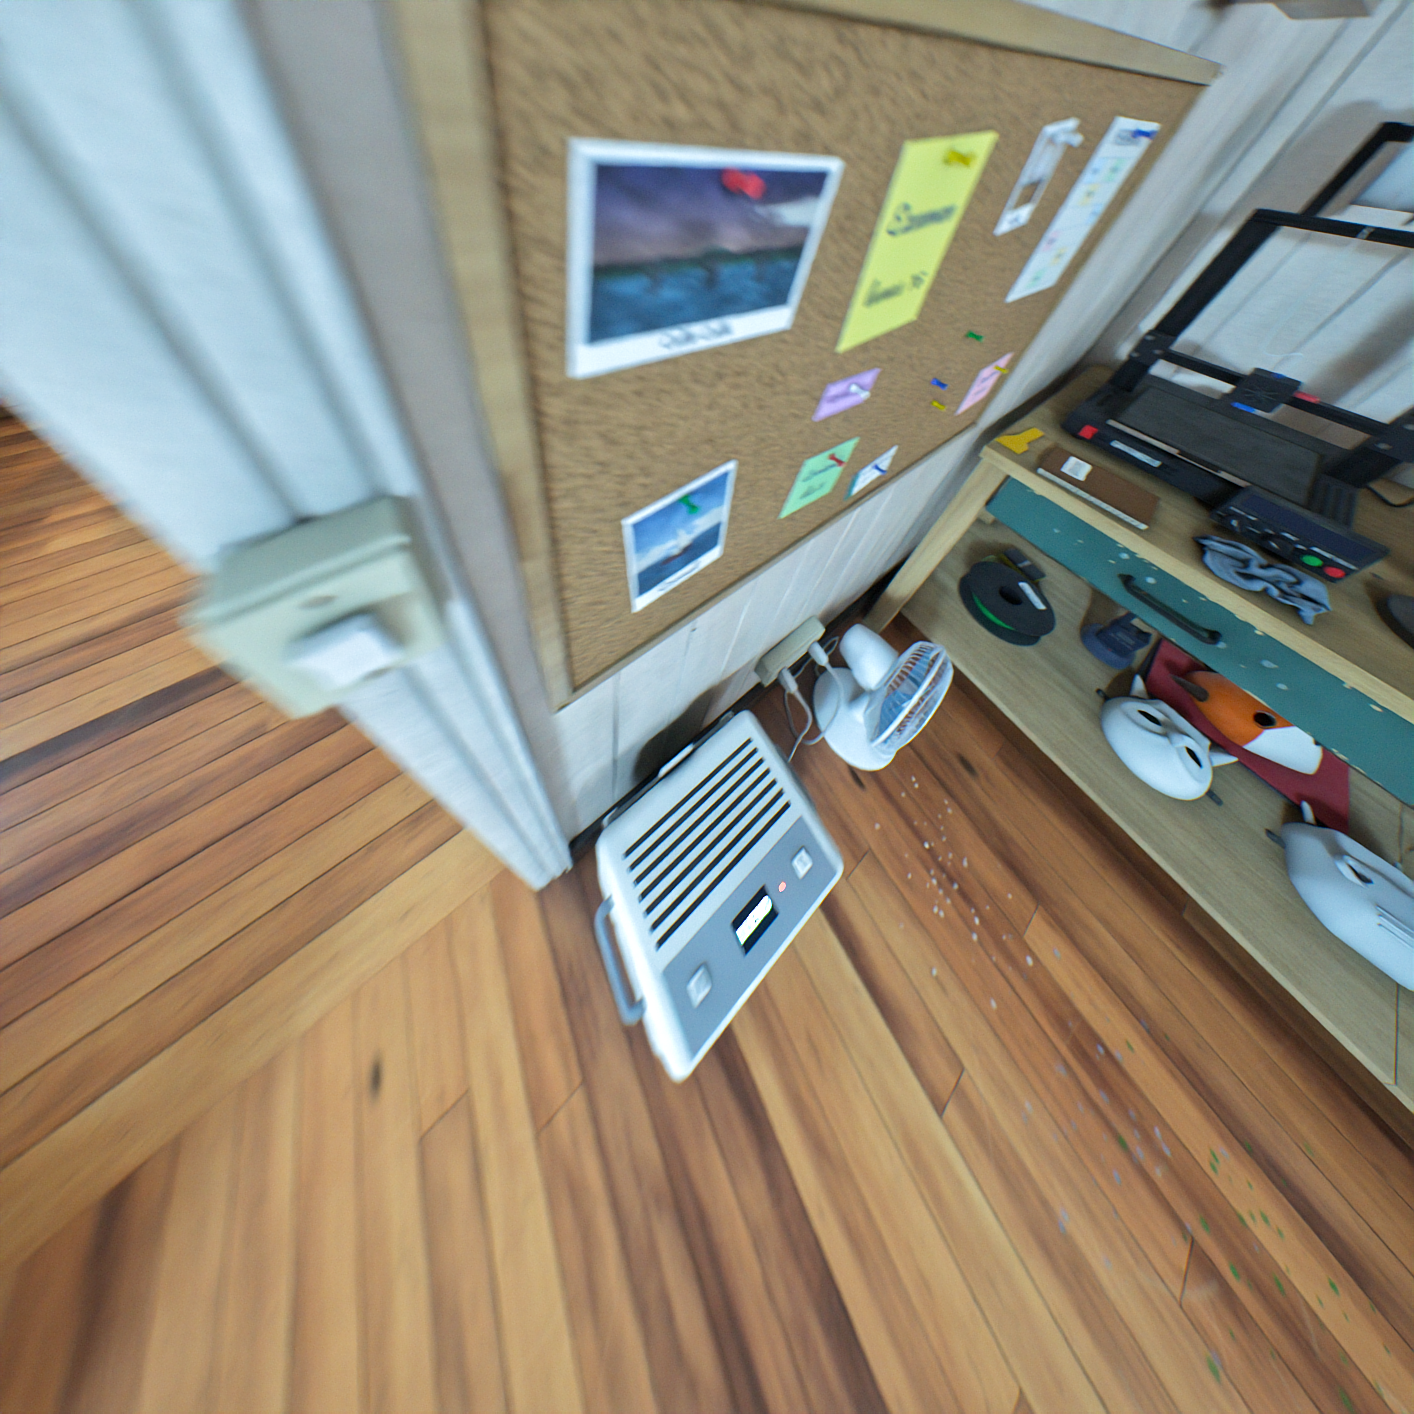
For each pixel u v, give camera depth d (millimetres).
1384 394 801
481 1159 629
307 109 113
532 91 128
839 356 330
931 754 1043
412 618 169
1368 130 751
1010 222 371
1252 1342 559
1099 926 837
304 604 137
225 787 935
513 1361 532
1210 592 625
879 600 1214
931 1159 645
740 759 657
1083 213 467
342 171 123
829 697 1109
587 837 827
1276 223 714
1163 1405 530
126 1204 593
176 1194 600
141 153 90
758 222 206
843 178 224
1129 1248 602
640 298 191
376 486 167
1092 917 846
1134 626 1051
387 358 158
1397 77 719
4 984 726
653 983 491
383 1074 678
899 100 216
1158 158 498
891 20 181
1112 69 326
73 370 104
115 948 761
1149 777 889
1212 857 809
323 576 140
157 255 100
